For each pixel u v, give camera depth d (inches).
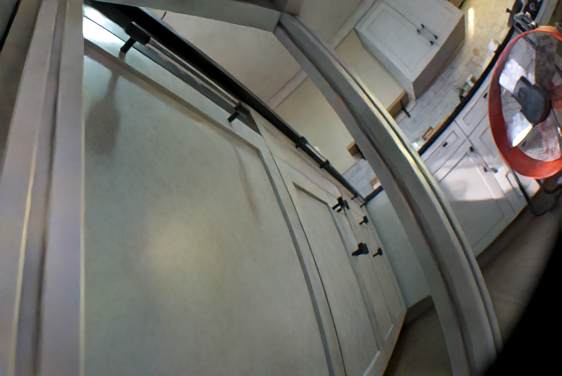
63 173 5.65
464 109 31.68
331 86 11.61
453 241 3.39
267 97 117.26
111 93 14.57
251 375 6.19
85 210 8.80
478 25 39.04
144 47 20.81
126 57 17.80
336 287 14.10
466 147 28.41
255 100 28.72
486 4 35.95
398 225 38.06
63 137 6.39
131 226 9.32
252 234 13.02
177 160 13.86
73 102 7.31
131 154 12.15
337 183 38.04
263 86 113.86
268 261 12.04
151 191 11.19
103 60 16.45
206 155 15.99
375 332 11.89
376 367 8.04
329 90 11.58
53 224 4.76
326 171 36.90
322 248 17.21
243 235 12.51
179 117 17.22
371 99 9.54
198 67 25.82
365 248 20.33
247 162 19.03
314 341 8.76
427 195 5.13
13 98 10.06
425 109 54.13
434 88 52.75
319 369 7.19
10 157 5.77
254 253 11.91
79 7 11.50
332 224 22.91
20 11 14.29
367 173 66.40
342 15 93.81
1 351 2.89
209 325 7.50
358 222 32.29
